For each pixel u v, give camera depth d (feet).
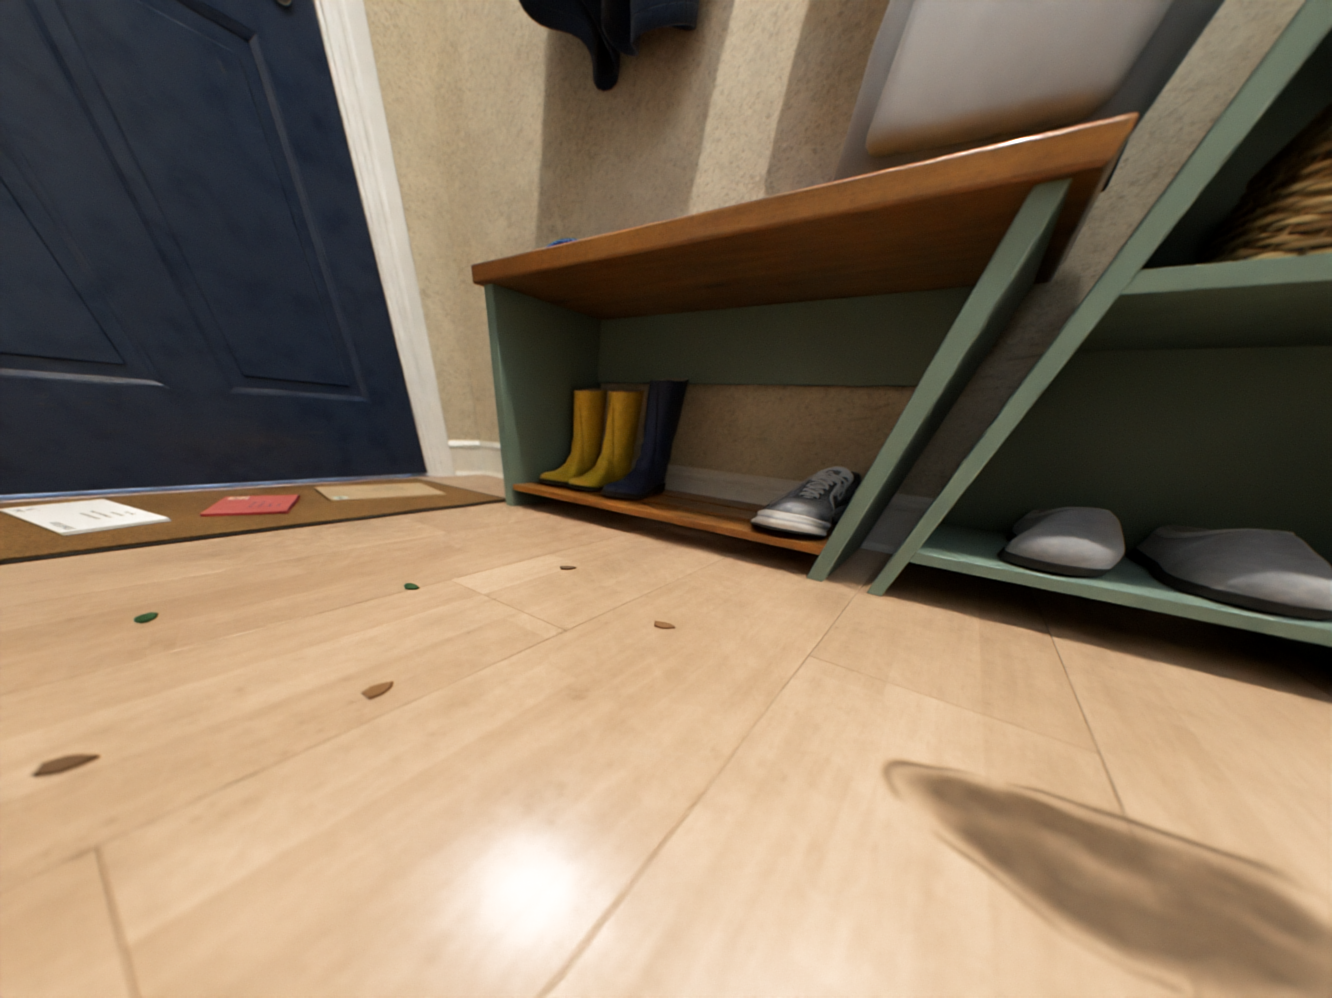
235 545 1.674
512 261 1.725
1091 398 1.510
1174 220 0.836
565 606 1.337
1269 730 0.956
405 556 1.682
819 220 1.128
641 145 1.958
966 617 1.464
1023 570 1.319
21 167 1.665
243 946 0.460
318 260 2.442
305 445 2.881
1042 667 1.164
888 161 1.122
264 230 2.220
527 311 2.066
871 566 1.970
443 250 2.855
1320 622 1.048
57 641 0.977
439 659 1.009
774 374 2.046
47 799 0.606
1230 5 1.074
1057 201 0.903
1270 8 1.049
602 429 2.677
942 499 1.315
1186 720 0.972
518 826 0.614
